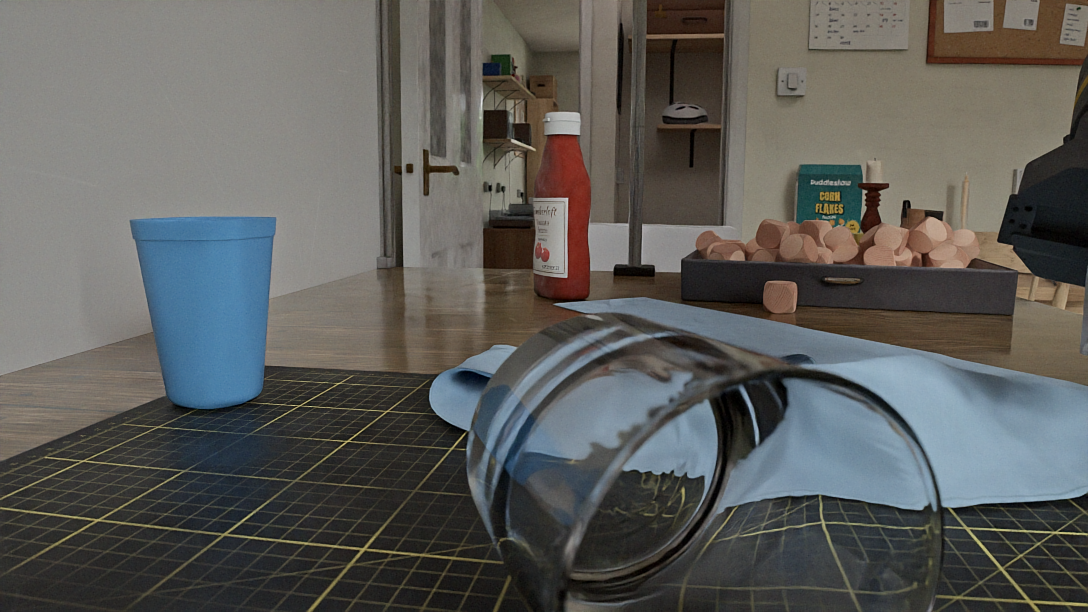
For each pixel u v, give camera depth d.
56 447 0.331
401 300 0.827
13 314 0.482
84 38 0.537
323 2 0.947
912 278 0.768
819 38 2.299
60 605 0.202
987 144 2.285
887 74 2.295
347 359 0.532
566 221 0.815
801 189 2.267
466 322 0.689
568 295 0.825
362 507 0.273
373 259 1.159
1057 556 0.234
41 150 0.502
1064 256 0.299
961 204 2.231
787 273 0.804
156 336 0.386
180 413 0.387
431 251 1.823
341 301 0.817
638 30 1.062
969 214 2.323
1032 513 0.267
